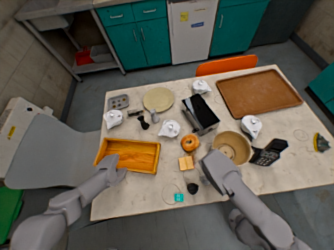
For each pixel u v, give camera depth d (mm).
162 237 586
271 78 867
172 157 679
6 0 1269
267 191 576
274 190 576
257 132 650
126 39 1609
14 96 1205
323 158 620
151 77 2007
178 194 584
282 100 782
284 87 825
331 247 995
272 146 496
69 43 2062
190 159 654
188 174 634
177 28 1597
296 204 1135
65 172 913
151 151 692
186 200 585
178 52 1872
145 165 661
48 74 1597
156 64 1972
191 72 1988
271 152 520
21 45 1339
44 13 1282
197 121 659
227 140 665
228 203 625
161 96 869
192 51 1888
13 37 1277
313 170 600
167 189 611
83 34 2044
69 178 922
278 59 1969
